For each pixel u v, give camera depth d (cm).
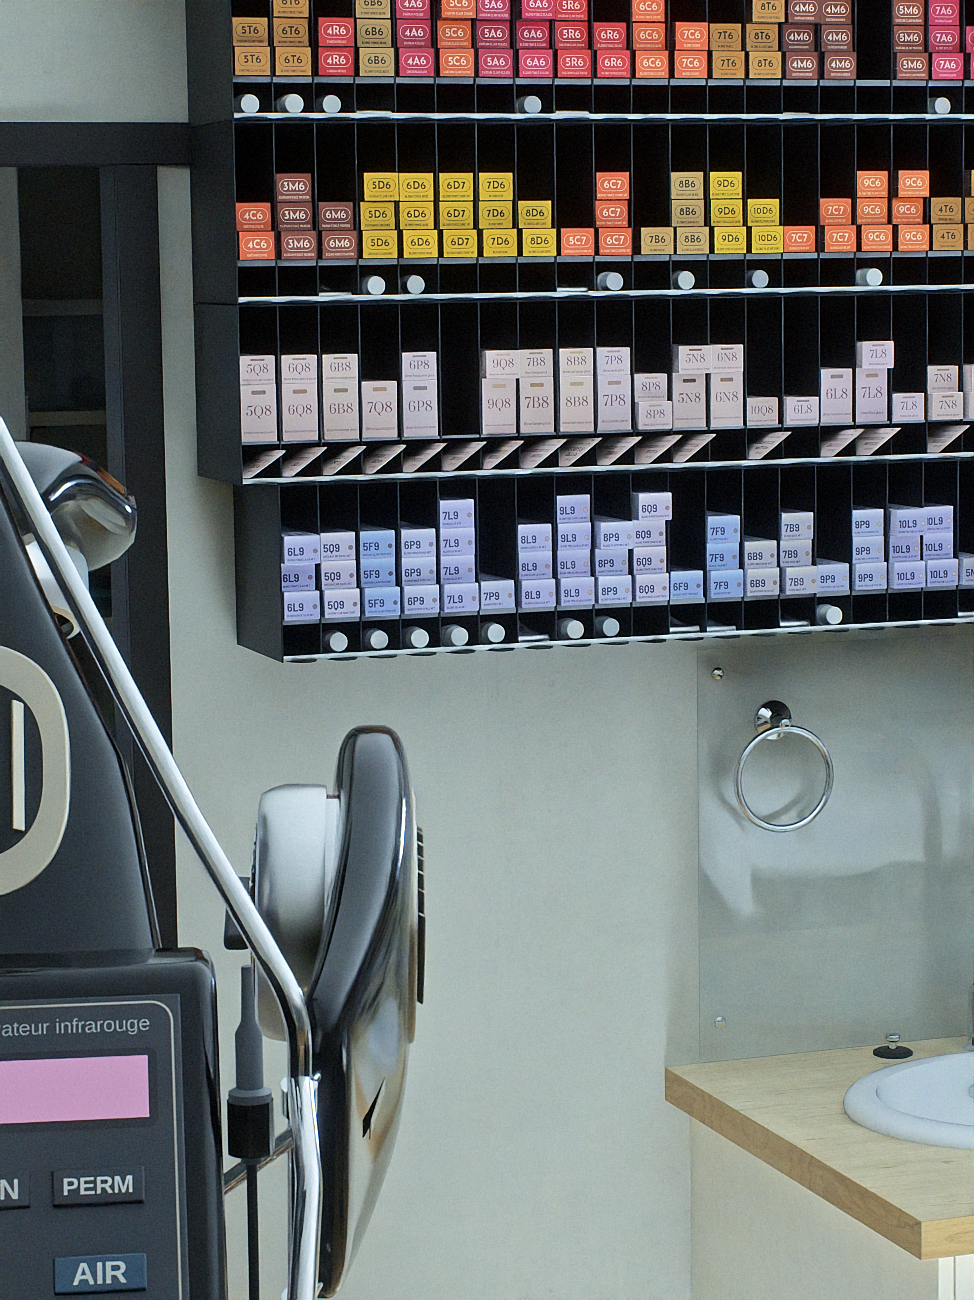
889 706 381.2
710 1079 370.5
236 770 354.6
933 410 358.4
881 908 383.8
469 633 346.7
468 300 343.0
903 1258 325.9
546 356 343.6
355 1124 165.0
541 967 369.7
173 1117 147.4
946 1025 388.6
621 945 372.8
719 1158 370.2
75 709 162.2
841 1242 339.9
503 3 337.1
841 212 353.2
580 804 369.1
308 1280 148.1
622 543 346.6
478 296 338.5
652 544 349.8
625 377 346.5
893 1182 328.1
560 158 351.5
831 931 381.9
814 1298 347.2
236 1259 360.9
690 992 376.5
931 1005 387.6
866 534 358.5
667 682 371.1
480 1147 369.5
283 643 351.5
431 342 341.1
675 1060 376.8
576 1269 375.4
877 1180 328.9
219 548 351.2
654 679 370.5
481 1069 368.5
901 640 380.8
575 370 344.3
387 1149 174.9
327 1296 168.9
